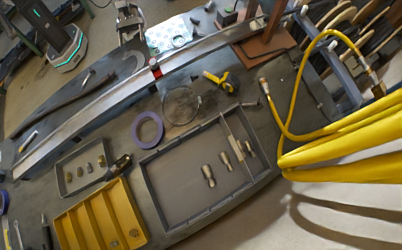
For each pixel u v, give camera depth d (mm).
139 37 650
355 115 180
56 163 479
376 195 125
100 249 410
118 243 444
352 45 319
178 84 582
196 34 639
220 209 473
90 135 547
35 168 520
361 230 108
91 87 573
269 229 256
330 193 212
